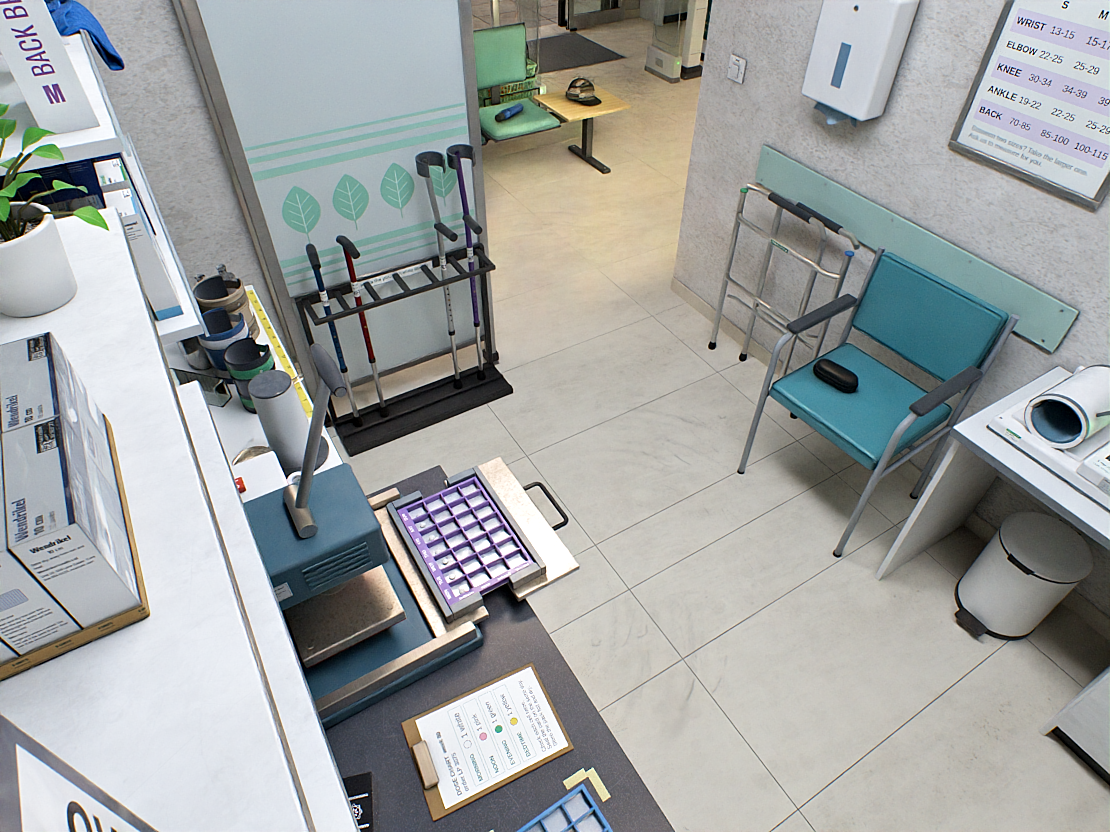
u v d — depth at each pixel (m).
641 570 2.416
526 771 1.099
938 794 1.913
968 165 2.094
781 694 2.108
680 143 4.960
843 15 2.152
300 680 0.756
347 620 1.158
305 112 2.141
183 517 0.542
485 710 1.167
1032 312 2.074
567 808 1.063
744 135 2.825
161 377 0.659
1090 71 1.740
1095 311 1.938
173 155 2.054
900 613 2.309
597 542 2.497
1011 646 2.229
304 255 2.422
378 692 1.162
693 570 2.419
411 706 1.174
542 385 3.096
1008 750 1.999
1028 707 2.089
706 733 2.023
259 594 0.830
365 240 2.511
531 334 3.358
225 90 1.992
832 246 2.644
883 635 2.252
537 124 4.094
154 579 0.502
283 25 1.970
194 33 1.859
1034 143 1.908
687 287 3.527
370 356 2.678
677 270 3.548
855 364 2.476
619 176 4.576
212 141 2.086
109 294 0.754
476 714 1.162
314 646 1.124
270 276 2.390
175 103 1.977
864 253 2.531
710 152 3.031
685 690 2.113
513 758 1.112
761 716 2.060
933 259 2.289
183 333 1.170
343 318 2.661
